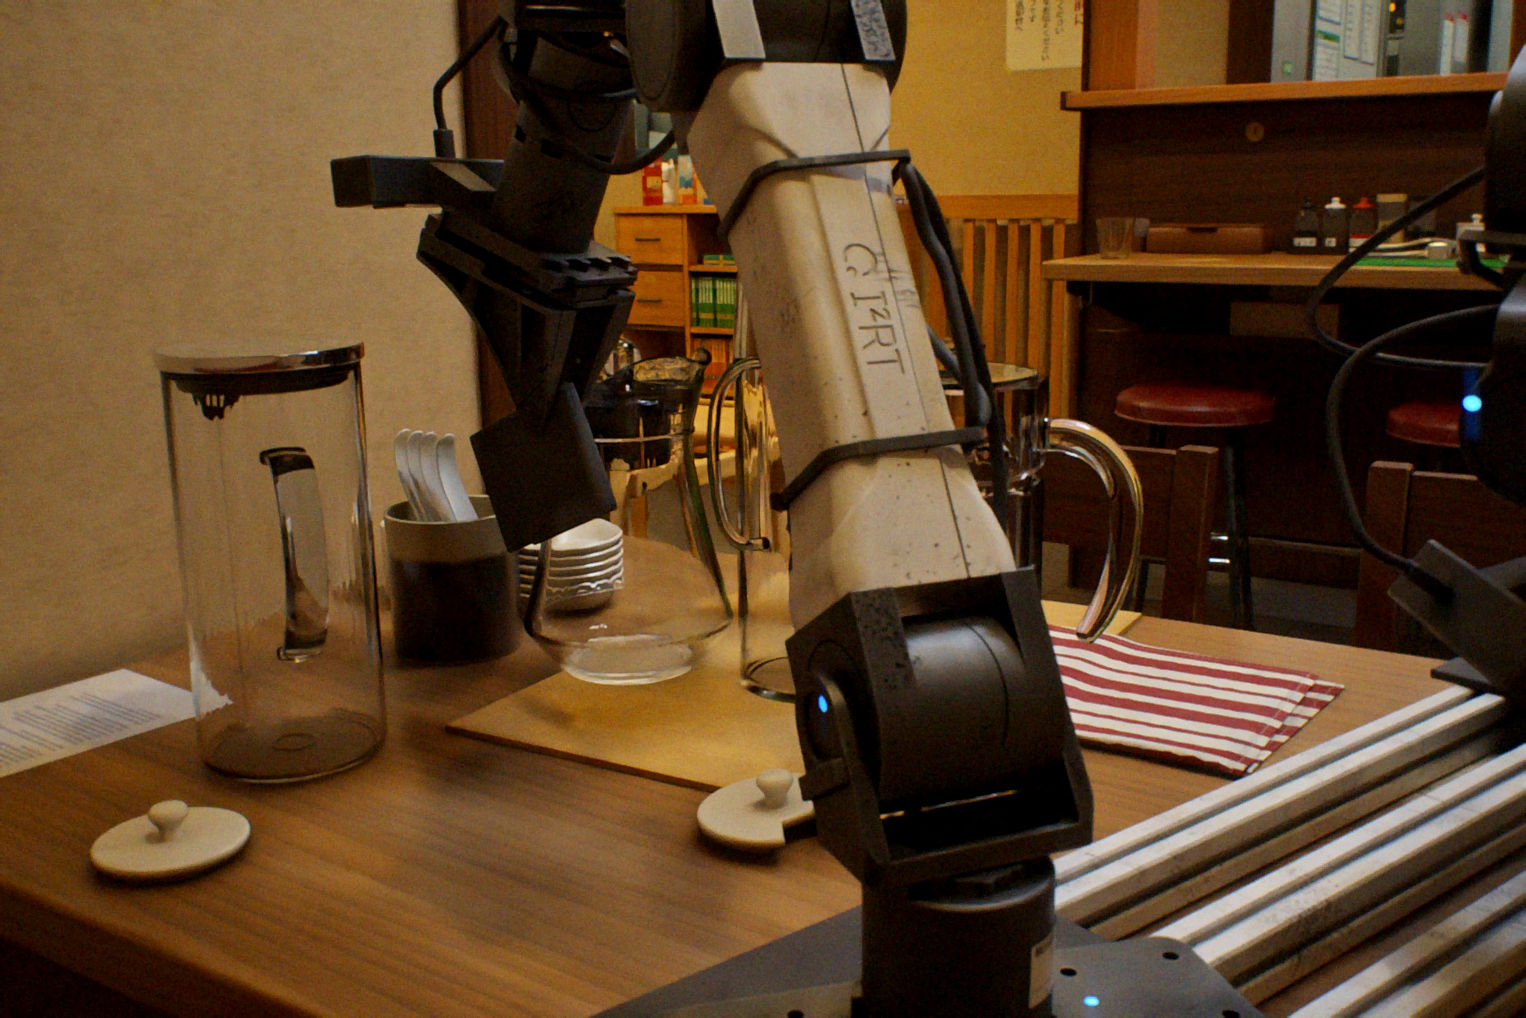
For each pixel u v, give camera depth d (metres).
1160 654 1.010
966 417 0.501
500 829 0.764
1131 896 0.651
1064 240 4.799
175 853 0.719
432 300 1.270
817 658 0.493
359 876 0.714
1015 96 4.871
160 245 1.050
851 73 0.537
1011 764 0.476
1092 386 3.738
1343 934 0.624
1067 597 3.766
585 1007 0.598
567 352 0.861
